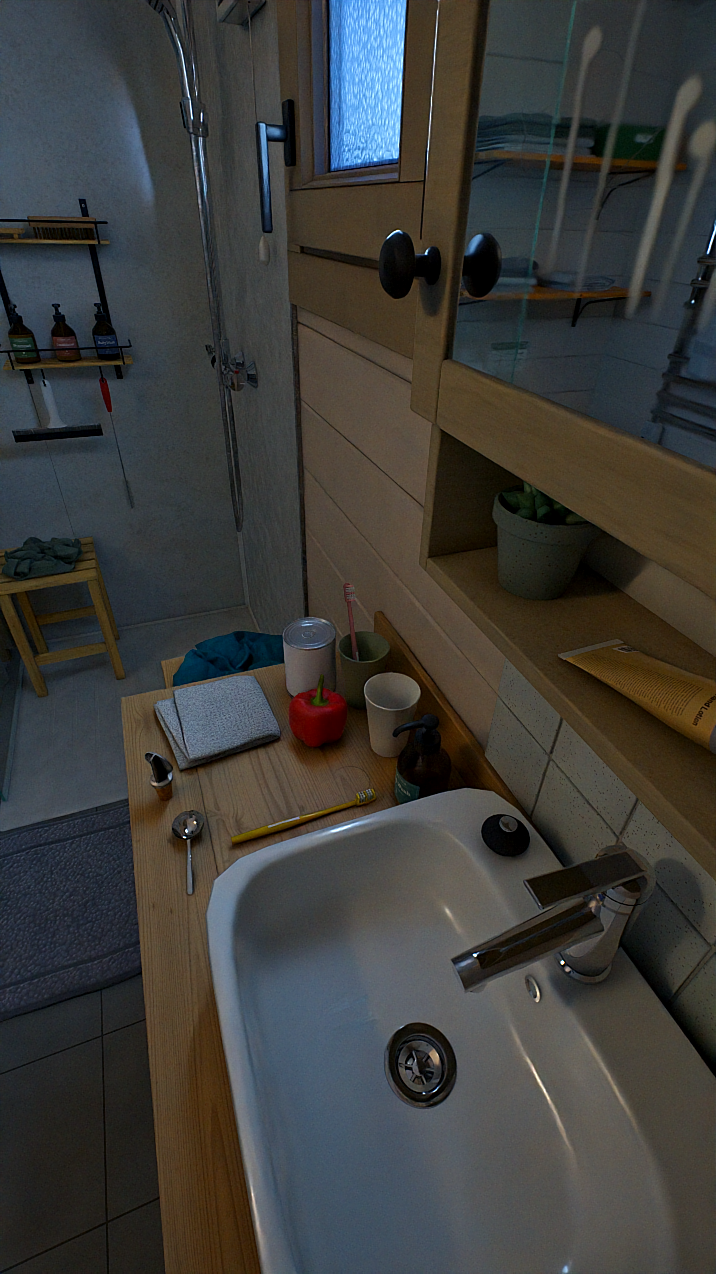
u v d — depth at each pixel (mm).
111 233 1650
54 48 1414
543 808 621
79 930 1379
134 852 686
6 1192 1015
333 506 1132
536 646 389
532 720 606
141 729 848
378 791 768
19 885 1466
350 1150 458
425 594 814
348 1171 448
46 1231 977
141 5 1425
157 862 676
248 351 1532
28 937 1363
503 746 676
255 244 1256
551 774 594
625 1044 443
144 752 812
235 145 1248
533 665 373
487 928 562
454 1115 478
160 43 1473
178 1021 545
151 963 586
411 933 596
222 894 531
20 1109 1108
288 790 765
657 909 486
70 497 2011
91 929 1382
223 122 1304
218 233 1590
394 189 600
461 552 496
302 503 1332
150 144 1574
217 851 690
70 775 1755
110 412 1803
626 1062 433
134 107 1522
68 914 1409
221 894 531
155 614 2388
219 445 2094
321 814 729
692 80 191
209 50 1291
